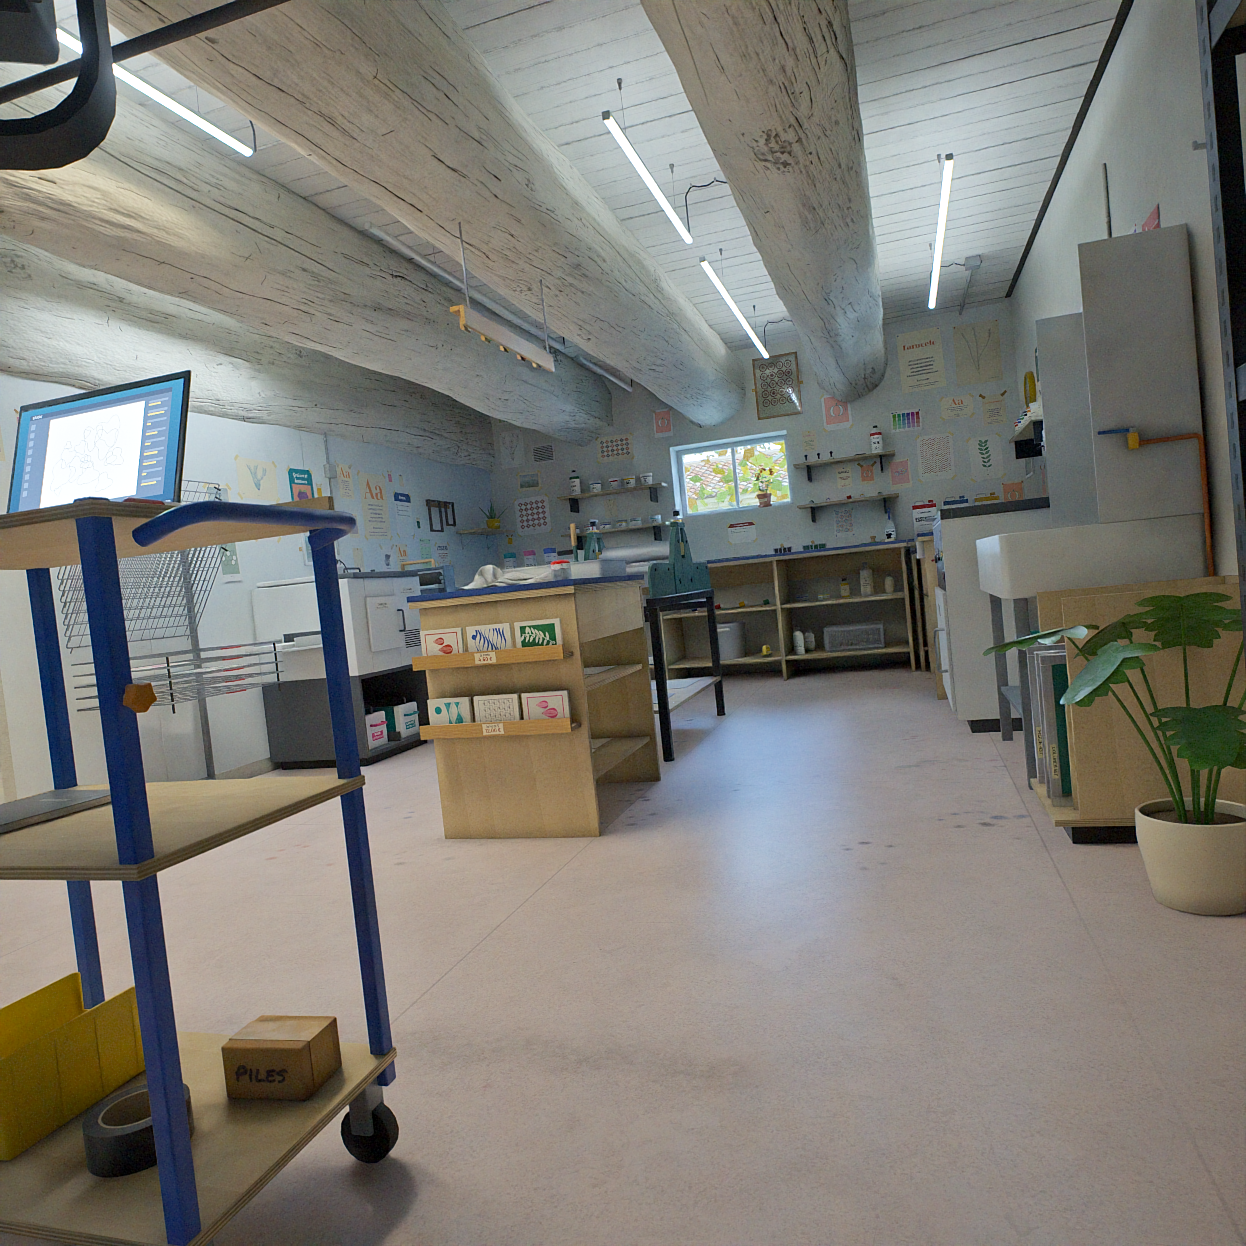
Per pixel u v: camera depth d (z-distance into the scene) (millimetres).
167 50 1874
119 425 1263
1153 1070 1257
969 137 3640
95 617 869
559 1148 1220
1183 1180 1039
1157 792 2148
